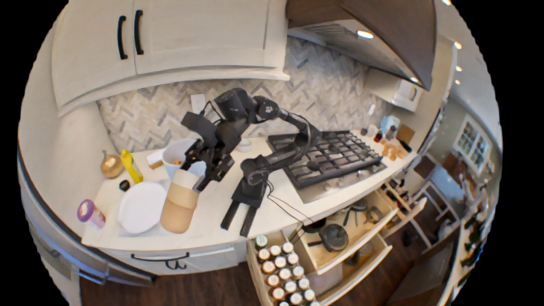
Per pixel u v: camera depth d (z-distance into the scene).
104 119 0.521
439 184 0.822
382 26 0.185
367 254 0.841
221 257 0.657
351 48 0.632
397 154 1.040
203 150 0.312
